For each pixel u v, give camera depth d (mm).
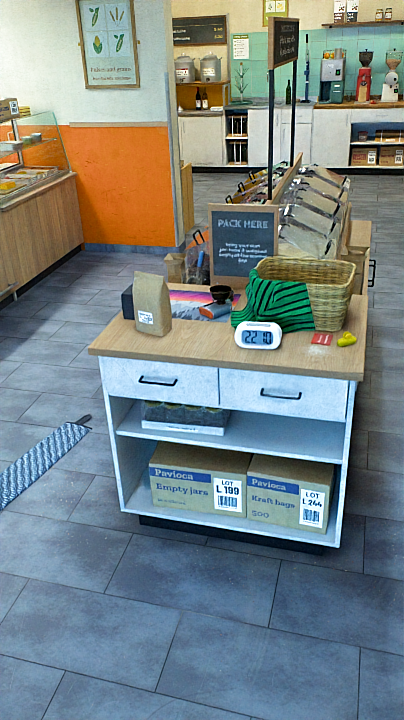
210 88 8332
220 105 8406
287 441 2071
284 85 8056
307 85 7877
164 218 5191
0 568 2234
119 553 2274
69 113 4960
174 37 8107
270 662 1855
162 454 2276
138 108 4789
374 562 2183
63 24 4628
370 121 7461
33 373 3537
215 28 7920
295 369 1790
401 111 7315
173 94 4784
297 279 2164
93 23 4557
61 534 2374
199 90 8383
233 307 2191
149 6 4404
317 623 1970
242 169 8242
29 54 4810
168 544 2304
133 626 1990
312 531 2178
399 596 2049
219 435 2119
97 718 1725
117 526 2400
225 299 2119
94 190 5238
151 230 5279
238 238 2242
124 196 5190
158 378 1959
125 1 4422
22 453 2853
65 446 2874
